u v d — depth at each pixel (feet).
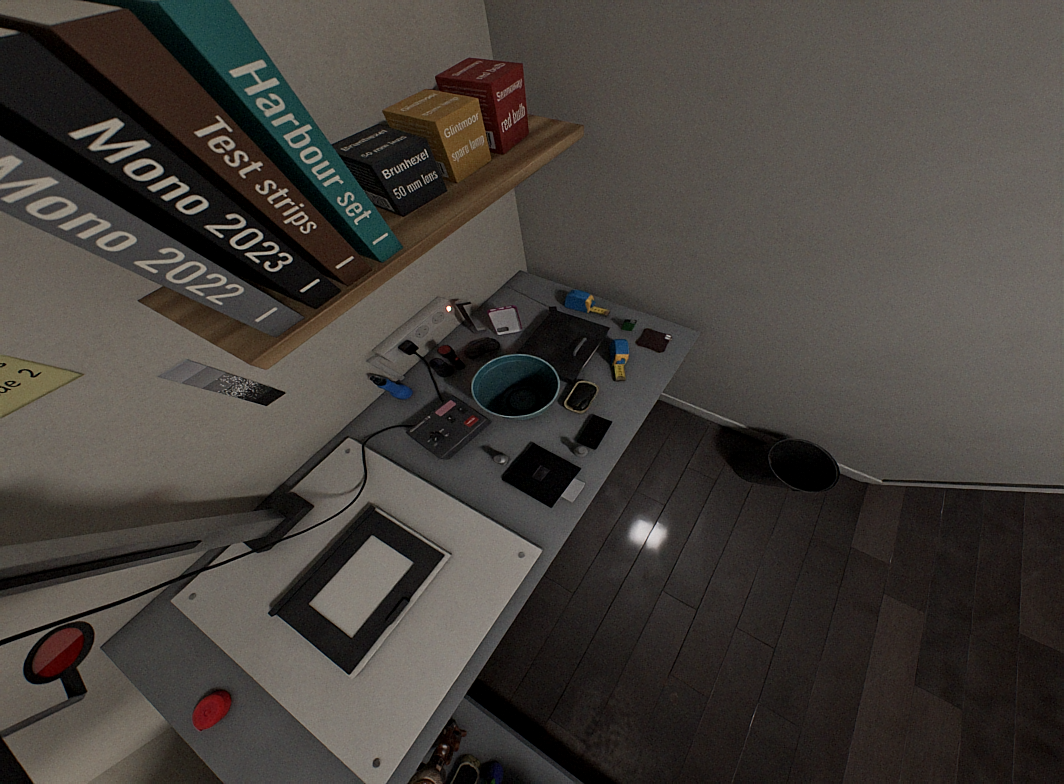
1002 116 1.102
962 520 4.207
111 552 1.248
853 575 3.945
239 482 1.988
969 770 3.129
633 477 4.610
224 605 1.891
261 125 0.711
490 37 1.599
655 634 3.722
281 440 2.063
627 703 3.440
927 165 1.298
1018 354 1.836
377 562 1.945
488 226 2.485
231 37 0.601
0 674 1.507
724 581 3.955
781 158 1.502
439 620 1.823
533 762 2.788
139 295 1.126
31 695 1.700
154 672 1.800
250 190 0.755
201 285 0.786
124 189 0.649
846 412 3.158
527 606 3.891
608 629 3.757
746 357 3.086
